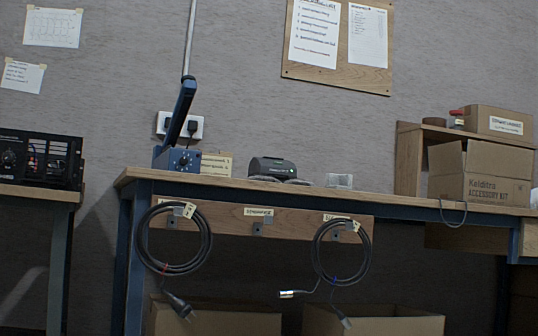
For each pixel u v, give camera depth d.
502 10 2.735
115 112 2.070
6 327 1.763
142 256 1.339
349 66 2.393
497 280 2.595
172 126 1.717
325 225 1.425
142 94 2.108
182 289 2.105
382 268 2.388
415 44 2.528
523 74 2.746
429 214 1.611
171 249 2.103
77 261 1.985
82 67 2.040
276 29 2.307
